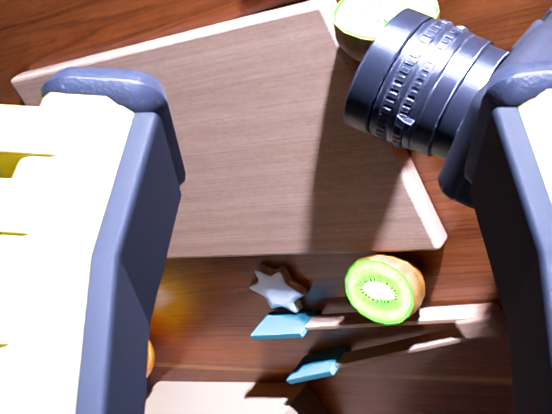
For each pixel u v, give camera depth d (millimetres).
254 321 783
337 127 569
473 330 622
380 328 704
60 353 81
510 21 484
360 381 763
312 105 567
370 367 743
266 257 717
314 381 797
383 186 582
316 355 758
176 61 601
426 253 627
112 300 85
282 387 815
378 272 619
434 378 711
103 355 82
